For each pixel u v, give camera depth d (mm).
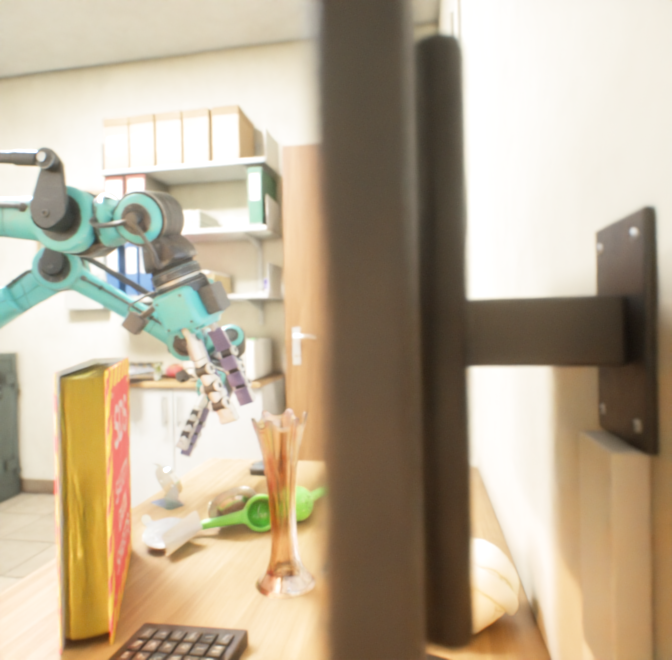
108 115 3214
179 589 676
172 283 605
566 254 442
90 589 559
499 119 790
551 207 489
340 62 79
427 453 182
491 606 550
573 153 416
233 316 3064
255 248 3035
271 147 2826
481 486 1069
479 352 313
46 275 1084
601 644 308
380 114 77
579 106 399
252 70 3032
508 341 309
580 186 400
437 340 180
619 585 287
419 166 183
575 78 407
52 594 669
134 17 2732
